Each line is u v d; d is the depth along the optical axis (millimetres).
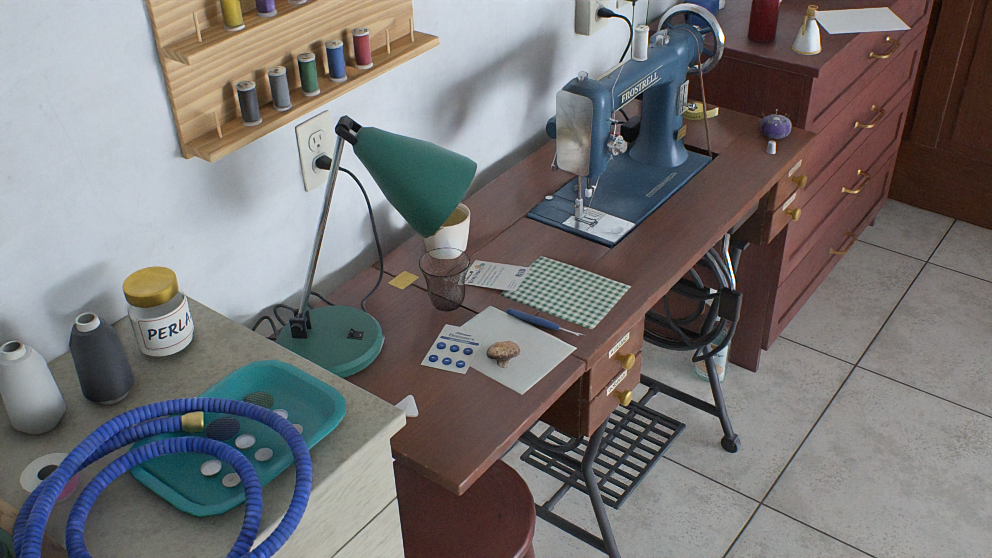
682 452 2332
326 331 1481
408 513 1613
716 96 2224
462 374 1433
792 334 2672
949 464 2275
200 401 1137
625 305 1553
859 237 3039
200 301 1447
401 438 1331
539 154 1959
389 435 1160
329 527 1151
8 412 1138
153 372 1243
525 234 1727
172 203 1345
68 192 1210
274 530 997
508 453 2348
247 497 1024
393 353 1476
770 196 1934
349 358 1434
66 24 1135
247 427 1156
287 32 1391
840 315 2732
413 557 1541
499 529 1580
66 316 1268
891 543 2099
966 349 2599
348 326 1490
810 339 2653
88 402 1201
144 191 1301
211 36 1255
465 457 1299
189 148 1308
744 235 2011
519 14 1853
